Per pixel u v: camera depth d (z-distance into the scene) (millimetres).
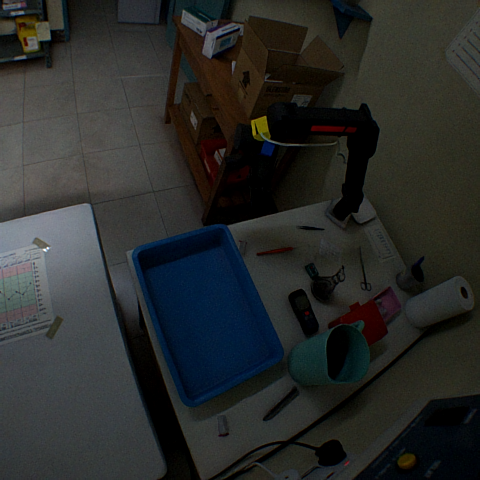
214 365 685
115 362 567
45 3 1810
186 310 726
